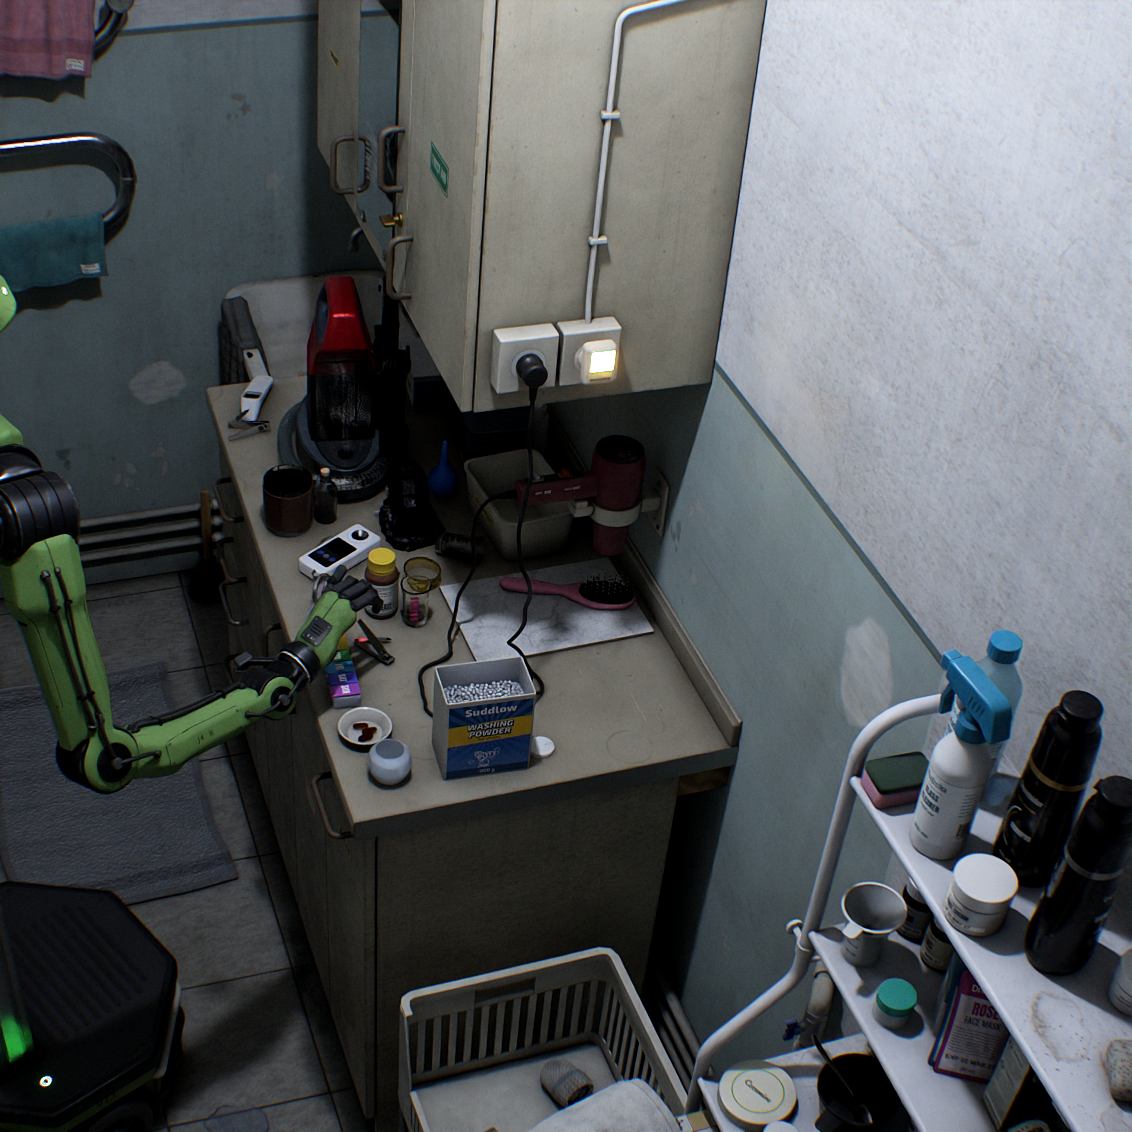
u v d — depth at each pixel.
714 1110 2.033
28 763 3.617
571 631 2.744
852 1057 2.043
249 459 3.061
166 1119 2.966
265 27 3.411
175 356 3.817
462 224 2.211
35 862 3.401
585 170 2.179
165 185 3.553
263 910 3.370
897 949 1.935
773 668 2.416
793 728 2.381
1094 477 1.631
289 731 2.980
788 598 2.335
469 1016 2.683
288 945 3.305
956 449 1.867
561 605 2.793
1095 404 1.611
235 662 2.493
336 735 2.526
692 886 2.850
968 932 1.624
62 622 2.141
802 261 2.144
